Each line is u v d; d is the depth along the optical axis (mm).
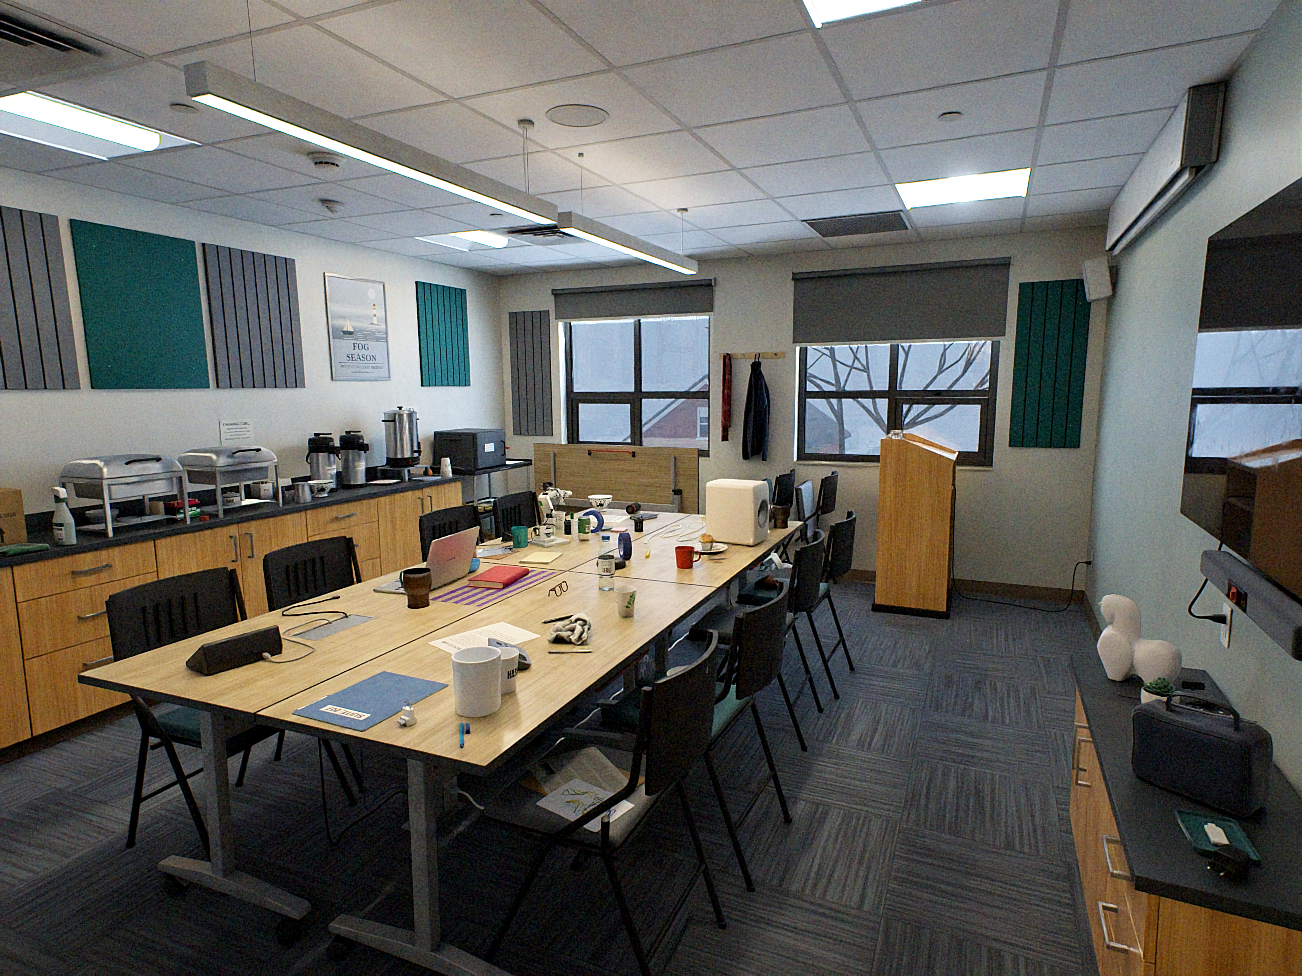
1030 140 3120
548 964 2047
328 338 5083
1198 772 1611
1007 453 5282
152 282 4019
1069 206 4336
